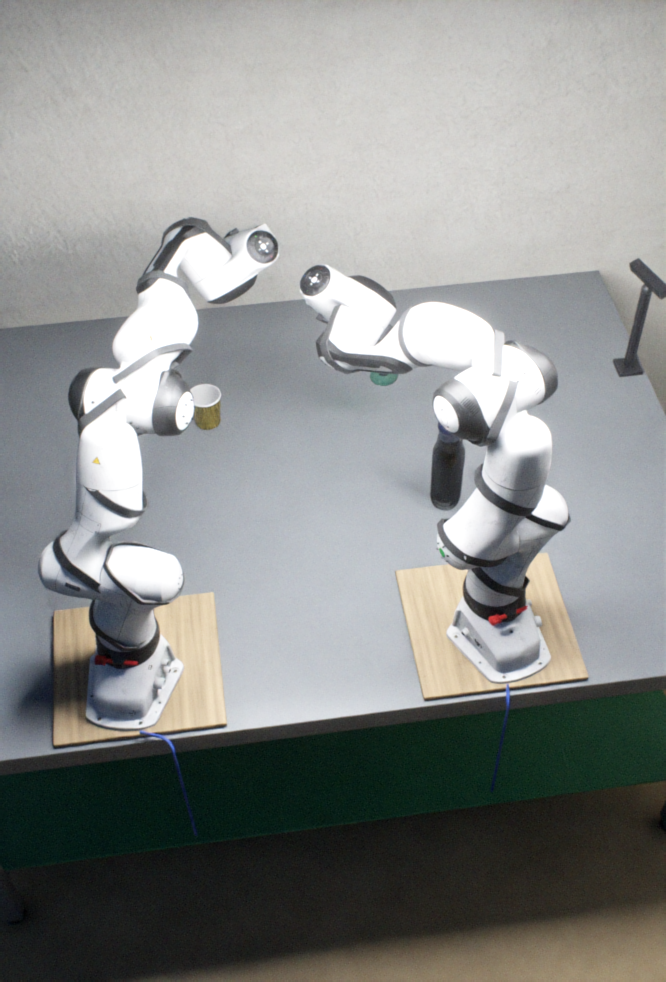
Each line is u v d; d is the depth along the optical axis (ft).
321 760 9.867
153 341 6.781
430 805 9.598
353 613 8.253
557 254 10.887
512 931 9.712
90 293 10.479
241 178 9.762
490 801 9.616
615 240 10.853
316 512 8.850
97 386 6.795
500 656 7.742
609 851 10.152
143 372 6.806
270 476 9.087
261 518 8.817
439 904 9.863
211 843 10.227
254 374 9.823
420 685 7.858
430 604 8.245
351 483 9.035
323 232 10.314
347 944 9.654
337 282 7.366
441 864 10.088
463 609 7.863
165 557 6.999
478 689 7.798
